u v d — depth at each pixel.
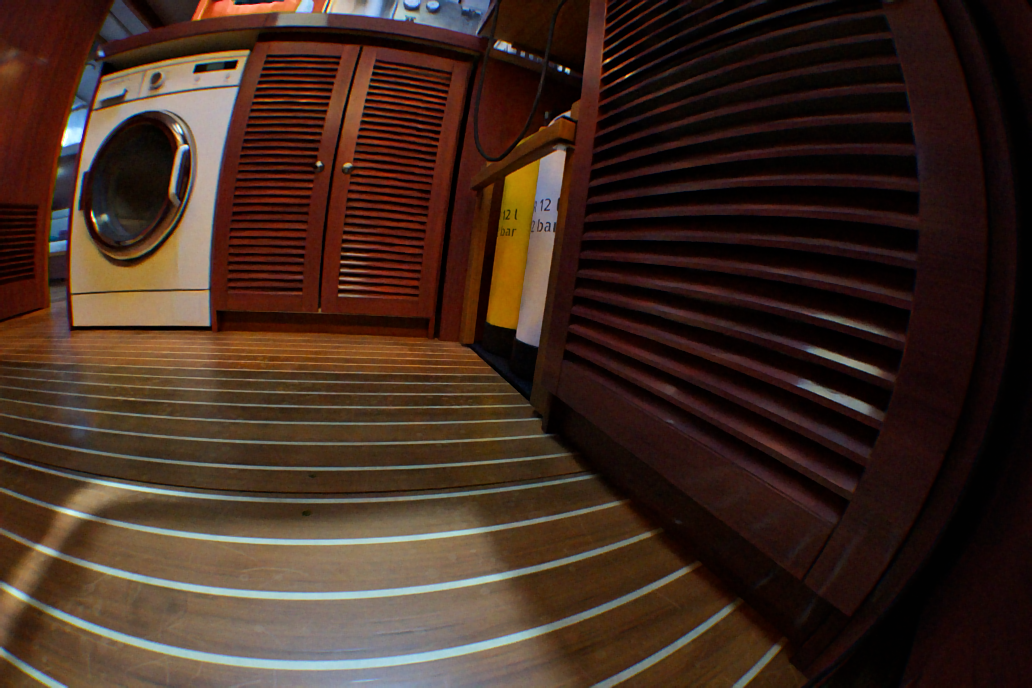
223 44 0.505
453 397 0.583
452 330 0.994
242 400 0.425
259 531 0.218
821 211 0.144
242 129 0.603
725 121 0.321
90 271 0.499
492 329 0.855
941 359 0.081
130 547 0.138
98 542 0.121
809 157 0.310
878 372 0.119
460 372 0.725
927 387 0.089
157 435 0.280
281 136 0.657
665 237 0.273
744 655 0.153
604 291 0.362
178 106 0.497
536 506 0.328
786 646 0.150
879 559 0.098
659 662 0.160
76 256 0.457
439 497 0.320
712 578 0.234
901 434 0.101
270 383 0.505
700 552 0.256
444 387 0.623
